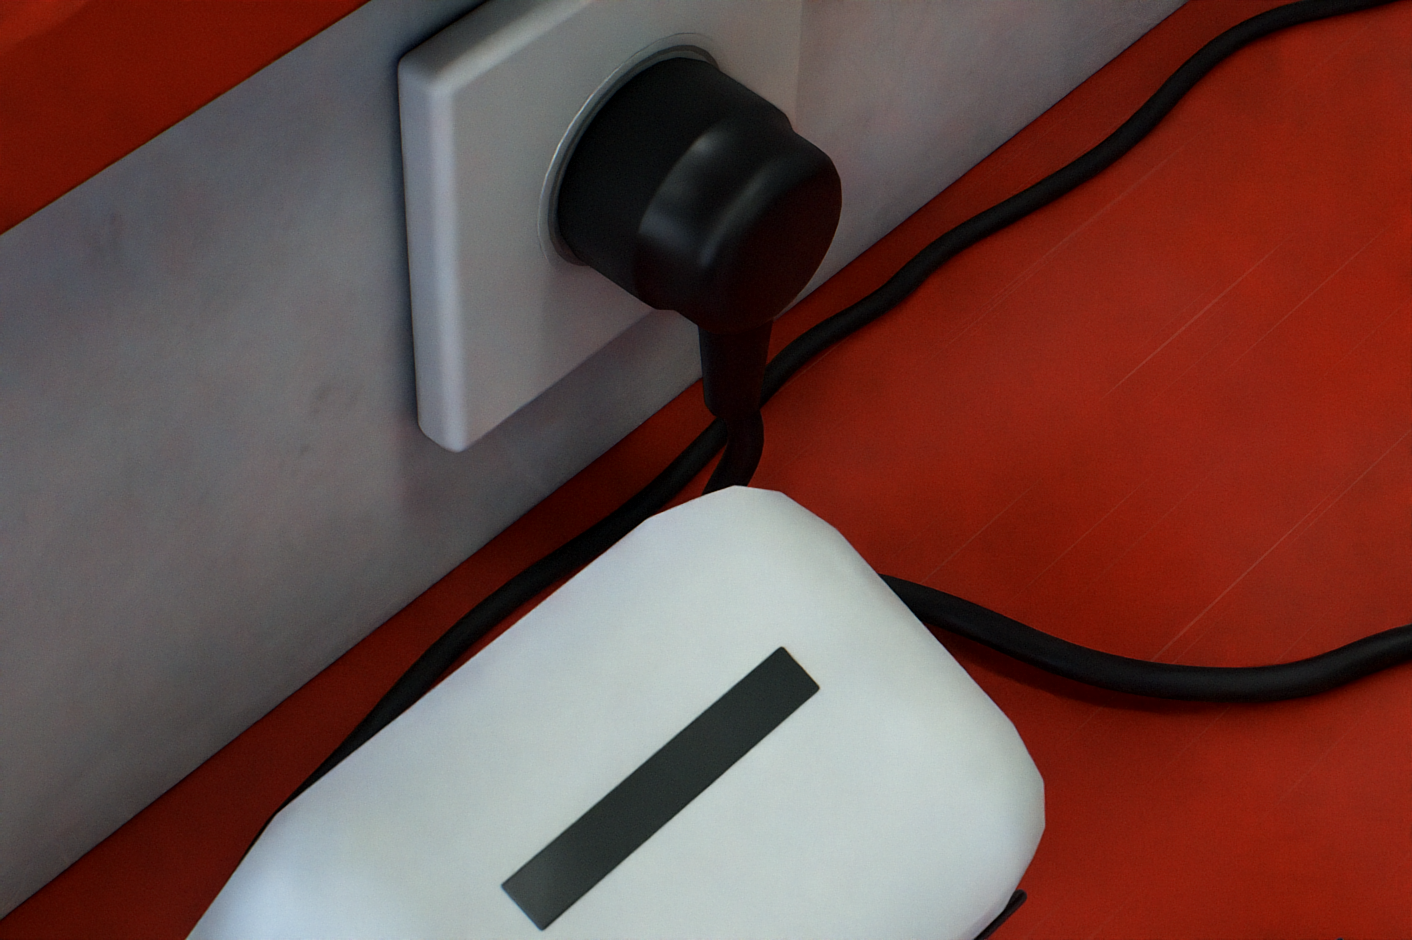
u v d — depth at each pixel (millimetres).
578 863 342
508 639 358
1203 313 658
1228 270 666
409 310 540
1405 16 720
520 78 512
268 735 570
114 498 504
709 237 526
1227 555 620
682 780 350
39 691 515
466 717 347
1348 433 643
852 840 356
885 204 652
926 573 609
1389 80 707
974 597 607
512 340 549
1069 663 589
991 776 368
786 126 543
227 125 479
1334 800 589
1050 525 620
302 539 551
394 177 518
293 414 530
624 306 572
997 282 656
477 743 344
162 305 489
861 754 361
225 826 557
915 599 595
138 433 500
